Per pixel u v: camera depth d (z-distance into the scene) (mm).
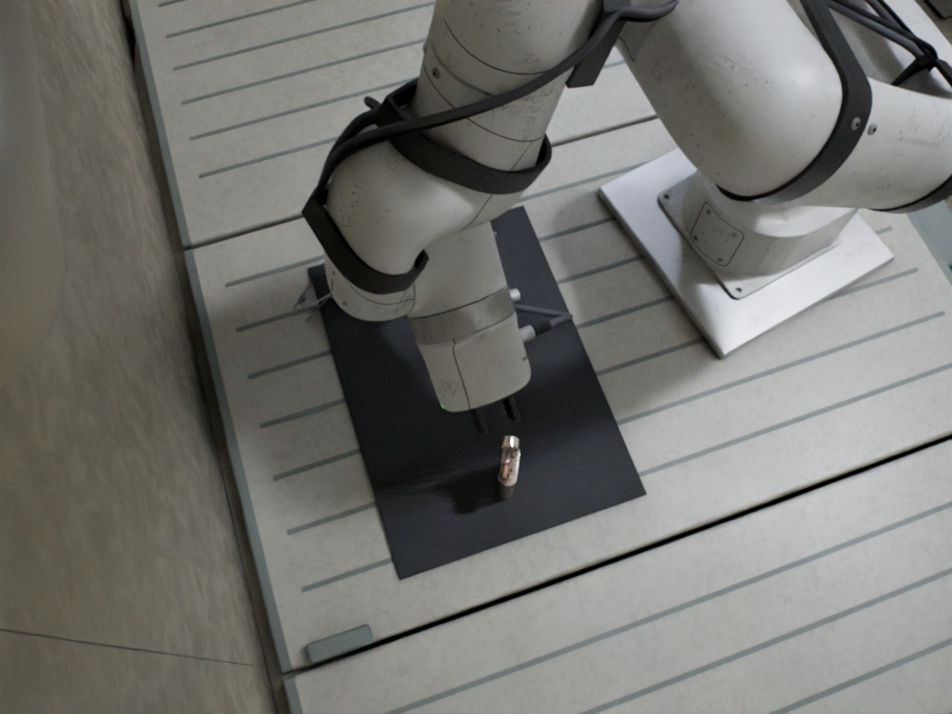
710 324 735
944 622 645
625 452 697
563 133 832
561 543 669
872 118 385
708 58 374
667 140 830
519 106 423
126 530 428
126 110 776
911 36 454
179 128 833
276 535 671
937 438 708
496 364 595
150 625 419
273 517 676
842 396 721
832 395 721
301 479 689
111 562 393
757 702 621
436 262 560
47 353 394
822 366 732
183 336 725
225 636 555
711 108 375
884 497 685
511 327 602
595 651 636
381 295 533
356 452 698
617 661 633
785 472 693
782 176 389
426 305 575
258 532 671
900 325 748
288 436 704
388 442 699
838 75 371
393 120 449
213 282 763
